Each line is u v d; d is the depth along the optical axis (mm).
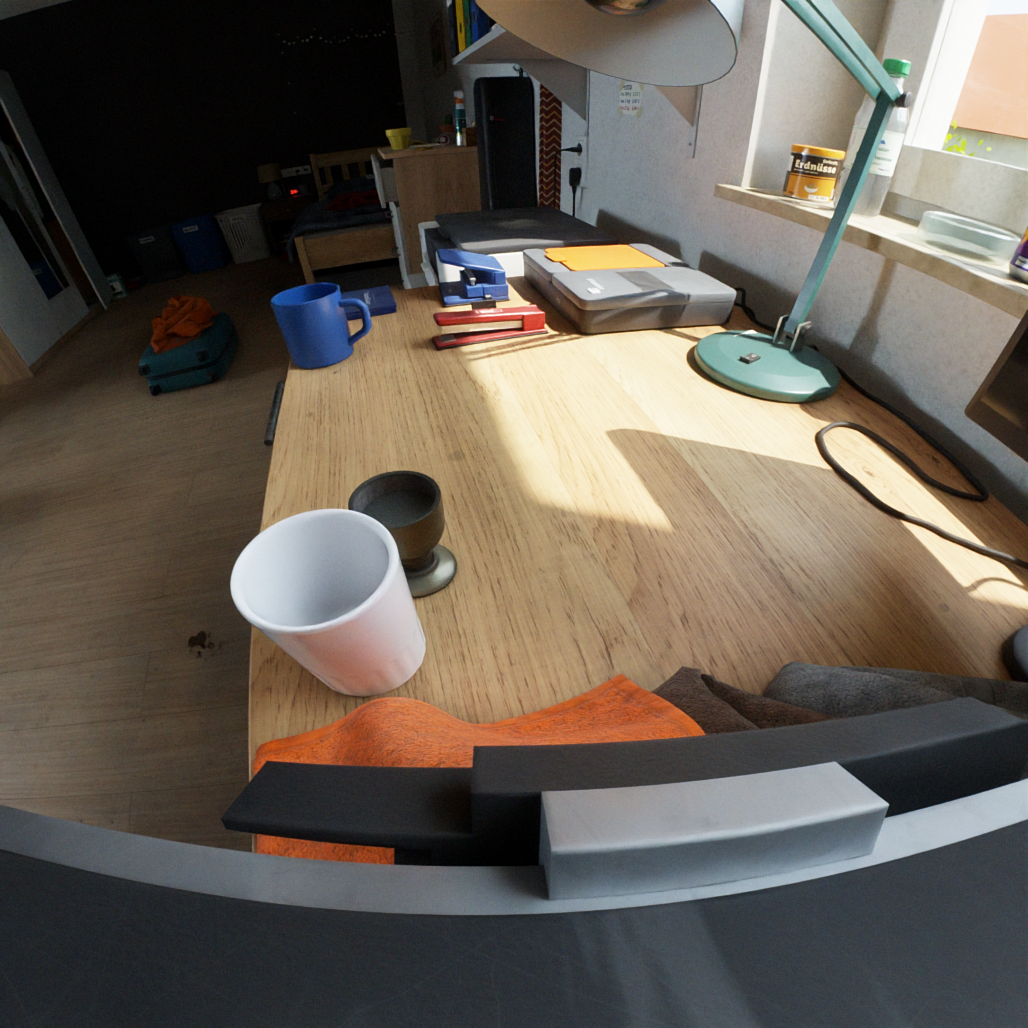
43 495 1525
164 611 1153
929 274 393
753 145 583
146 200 3252
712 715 208
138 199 3221
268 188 3352
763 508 375
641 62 239
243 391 1962
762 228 632
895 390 512
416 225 1756
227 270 3573
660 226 889
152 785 826
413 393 512
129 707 952
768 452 427
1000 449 399
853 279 516
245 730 930
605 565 341
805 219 519
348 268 3167
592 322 588
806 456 422
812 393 475
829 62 484
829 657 278
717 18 192
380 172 1559
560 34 233
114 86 2480
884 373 521
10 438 1858
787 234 591
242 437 1707
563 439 445
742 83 533
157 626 1118
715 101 599
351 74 2941
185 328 1942
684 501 384
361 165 3534
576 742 142
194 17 2287
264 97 2910
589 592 325
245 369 2118
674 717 206
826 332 591
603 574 335
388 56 2890
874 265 479
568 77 902
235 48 2551
